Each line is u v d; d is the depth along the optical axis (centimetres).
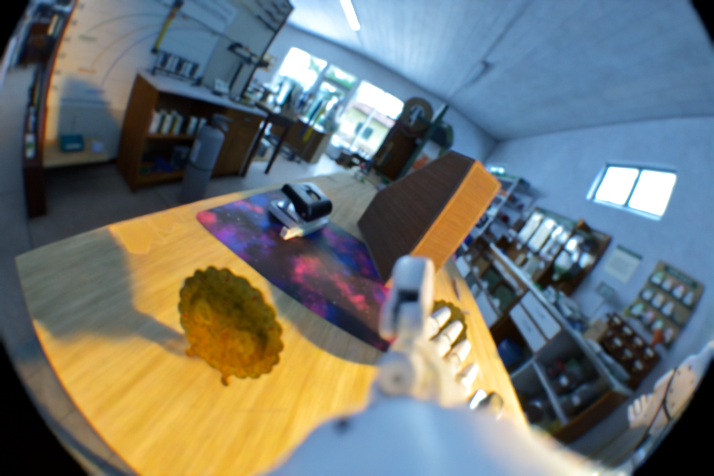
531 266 213.8
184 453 6.1
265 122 219.5
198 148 128.3
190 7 96.8
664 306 52.2
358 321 30.4
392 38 410.6
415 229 42.5
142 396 7.6
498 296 194.2
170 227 23.6
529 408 87.4
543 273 185.9
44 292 5.5
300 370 18.8
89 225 67.1
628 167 143.0
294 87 400.1
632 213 118.5
